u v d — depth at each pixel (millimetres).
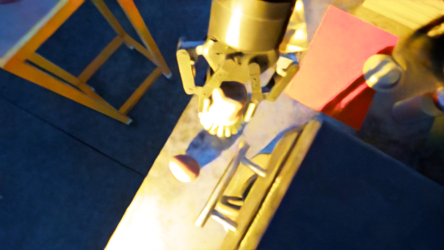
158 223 539
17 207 1397
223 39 202
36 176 1429
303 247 192
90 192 1416
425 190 200
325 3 641
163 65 1317
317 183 201
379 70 585
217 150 569
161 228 537
